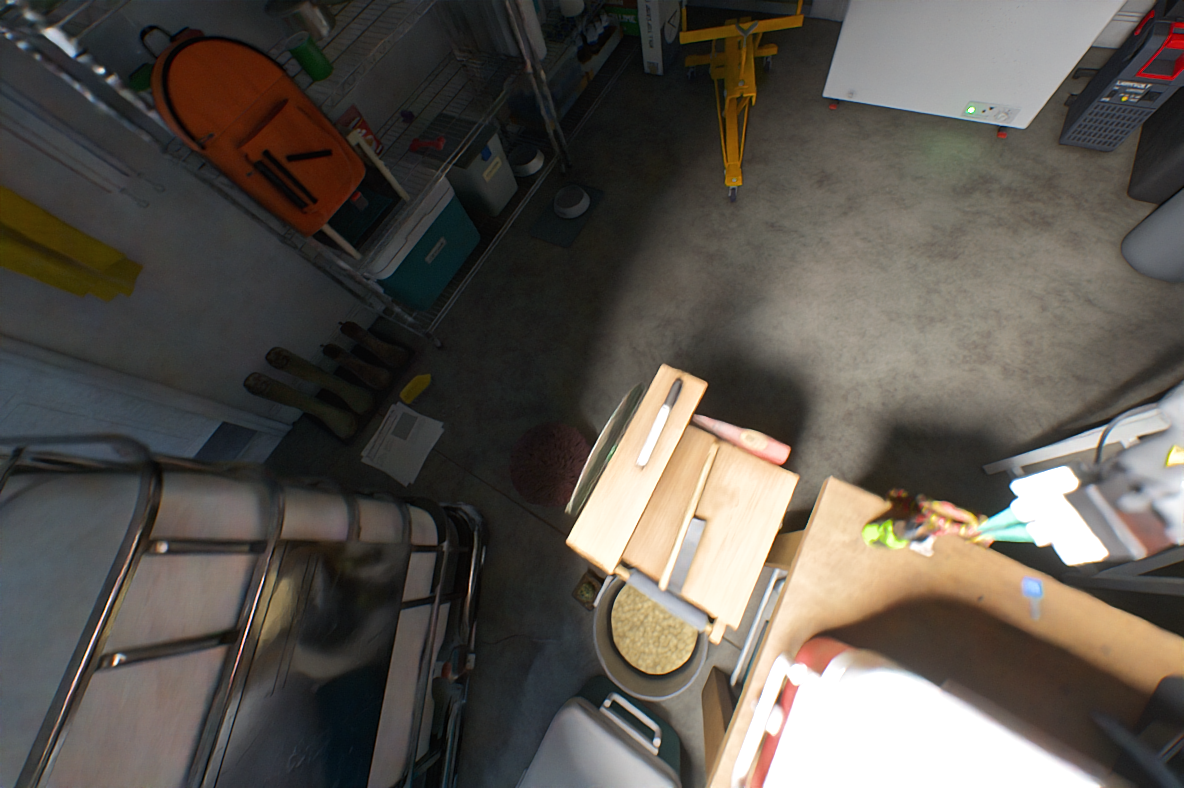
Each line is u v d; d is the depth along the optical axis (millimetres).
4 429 1359
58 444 698
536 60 1881
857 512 685
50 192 1183
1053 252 1689
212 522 739
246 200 1573
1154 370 1461
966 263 1740
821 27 2466
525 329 2031
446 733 1342
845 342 1707
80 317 1327
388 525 1168
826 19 2484
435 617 1286
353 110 1632
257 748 746
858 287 1789
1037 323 1595
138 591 649
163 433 1736
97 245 1229
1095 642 571
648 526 831
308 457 1982
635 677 1184
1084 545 487
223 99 948
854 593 644
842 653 497
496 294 2149
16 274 1188
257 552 787
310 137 1094
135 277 1358
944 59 1798
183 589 687
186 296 1532
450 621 1487
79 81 1114
